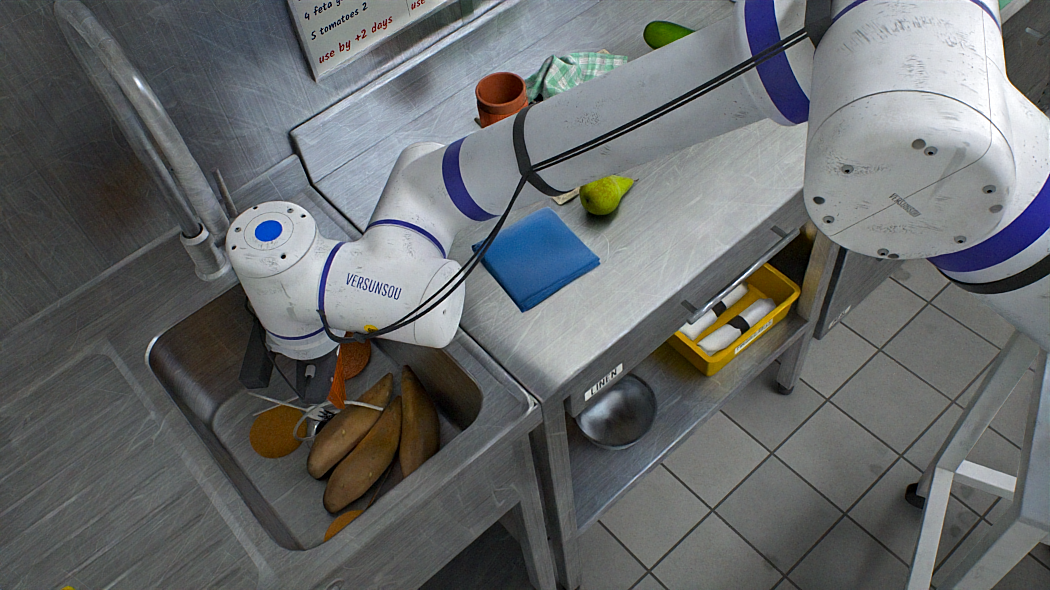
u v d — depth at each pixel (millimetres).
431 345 974
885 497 1943
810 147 624
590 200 1261
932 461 1804
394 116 1419
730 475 2005
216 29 1141
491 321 1202
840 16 663
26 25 984
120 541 1069
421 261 968
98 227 1196
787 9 722
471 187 972
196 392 1341
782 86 742
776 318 1820
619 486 1673
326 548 1034
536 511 1401
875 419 2054
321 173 1385
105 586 1035
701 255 1236
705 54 786
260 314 1015
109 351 1236
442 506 1119
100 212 1184
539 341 1176
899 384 2101
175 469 1120
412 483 1072
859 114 582
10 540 1080
